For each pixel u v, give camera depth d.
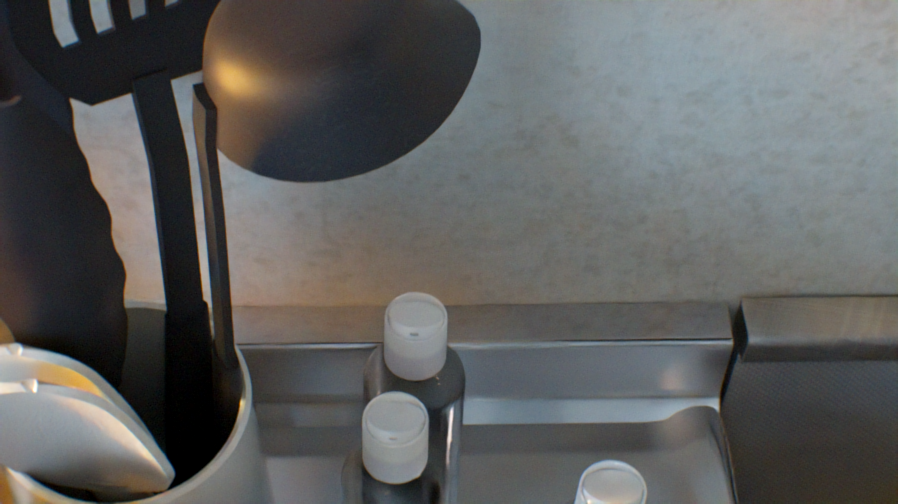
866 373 0.658
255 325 0.626
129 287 0.619
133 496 0.496
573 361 0.634
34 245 0.414
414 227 0.596
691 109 0.549
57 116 0.460
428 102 0.411
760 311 0.633
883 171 0.581
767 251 0.617
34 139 0.390
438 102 0.414
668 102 0.546
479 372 0.638
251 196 0.578
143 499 0.481
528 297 0.635
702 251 0.615
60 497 0.480
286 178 0.412
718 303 0.642
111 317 0.456
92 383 0.447
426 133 0.413
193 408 0.535
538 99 0.542
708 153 0.568
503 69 0.530
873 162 0.576
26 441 0.470
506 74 0.532
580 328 0.631
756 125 0.557
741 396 0.669
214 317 0.487
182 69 0.470
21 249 0.415
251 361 0.625
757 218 0.600
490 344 0.625
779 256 0.620
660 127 0.556
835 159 0.574
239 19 0.410
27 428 0.464
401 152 0.411
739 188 0.585
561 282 0.628
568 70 0.531
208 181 0.435
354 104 0.399
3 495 0.622
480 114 0.547
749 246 0.614
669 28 0.517
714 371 0.644
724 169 0.576
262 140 0.408
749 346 0.628
